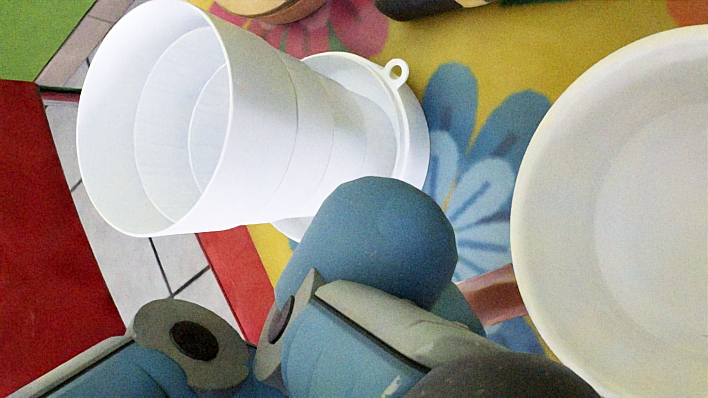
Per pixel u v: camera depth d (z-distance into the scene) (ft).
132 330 0.338
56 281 1.755
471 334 0.226
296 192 0.708
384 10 0.828
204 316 0.378
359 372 0.229
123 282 4.965
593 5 0.745
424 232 0.333
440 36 0.852
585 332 0.568
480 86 0.820
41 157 1.973
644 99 0.598
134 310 4.883
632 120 0.634
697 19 0.681
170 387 0.315
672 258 0.667
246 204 0.647
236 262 2.325
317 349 0.274
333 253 0.337
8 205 1.799
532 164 0.546
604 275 0.685
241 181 0.613
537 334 0.767
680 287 0.661
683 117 0.657
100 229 5.148
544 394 0.173
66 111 5.491
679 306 0.660
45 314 1.667
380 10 0.832
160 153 0.774
